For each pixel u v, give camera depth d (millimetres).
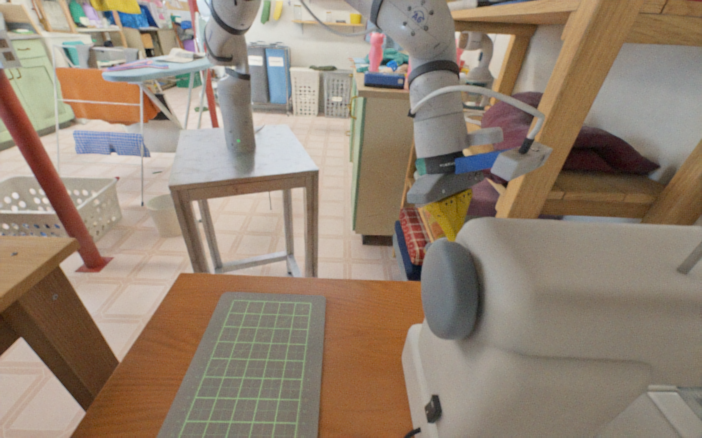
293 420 351
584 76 465
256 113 4262
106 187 1743
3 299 353
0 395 1044
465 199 462
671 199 600
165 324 454
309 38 4050
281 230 1934
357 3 419
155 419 348
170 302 489
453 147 410
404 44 392
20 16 2854
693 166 567
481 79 1132
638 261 196
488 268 197
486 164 386
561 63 475
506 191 611
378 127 1449
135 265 1598
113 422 344
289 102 4305
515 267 187
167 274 1555
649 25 463
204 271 902
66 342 449
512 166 330
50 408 1018
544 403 188
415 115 427
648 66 723
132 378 385
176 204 766
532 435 212
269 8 3820
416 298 524
